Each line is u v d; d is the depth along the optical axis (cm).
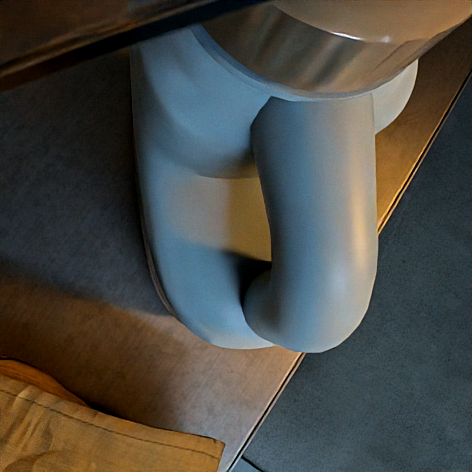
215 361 29.5
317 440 121.2
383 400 124.9
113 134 29.7
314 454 120.8
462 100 136.6
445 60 34.0
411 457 124.9
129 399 28.5
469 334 130.6
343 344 124.5
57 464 23.3
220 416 29.3
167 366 29.0
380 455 123.6
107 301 28.8
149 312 29.2
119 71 30.1
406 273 129.0
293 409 120.9
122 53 30.2
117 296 28.9
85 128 29.5
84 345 28.4
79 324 28.4
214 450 25.3
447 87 33.8
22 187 28.6
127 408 28.5
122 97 30.0
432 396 127.3
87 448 23.6
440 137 134.2
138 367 28.8
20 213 28.4
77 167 29.2
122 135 29.8
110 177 29.5
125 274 29.1
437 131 33.5
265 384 29.9
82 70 29.7
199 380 29.3
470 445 128.0
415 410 126.2
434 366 128.1
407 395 126.1
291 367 30.3
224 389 29.5
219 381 29.5
